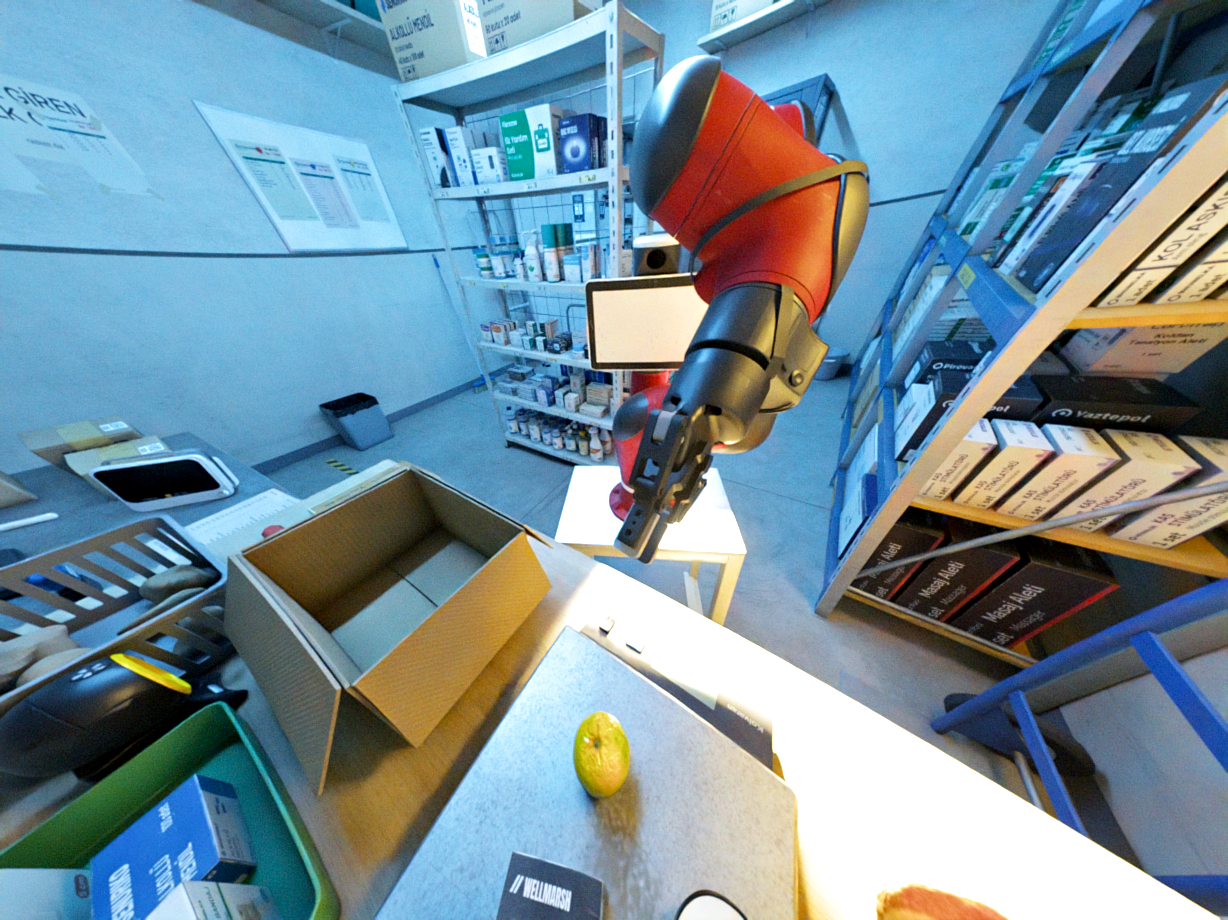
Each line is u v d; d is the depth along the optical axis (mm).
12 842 458
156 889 364
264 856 406
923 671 1259
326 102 2349
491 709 474
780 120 254
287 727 410
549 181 1363
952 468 988
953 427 866
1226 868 833
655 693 420
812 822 388
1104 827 993
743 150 248
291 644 397
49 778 495
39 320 1843
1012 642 1146
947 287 1410
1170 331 999
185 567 662
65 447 1052
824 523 1799
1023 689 915
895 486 1012
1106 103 1867
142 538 887
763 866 326
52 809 472
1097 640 790
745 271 263
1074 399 967
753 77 2765
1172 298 749
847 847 378
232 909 340
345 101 2414
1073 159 1149
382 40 2352
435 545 710
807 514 1855
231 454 2368
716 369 244
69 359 1910
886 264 2848
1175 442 904
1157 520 883
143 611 659
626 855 331
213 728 479
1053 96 2302
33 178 1778
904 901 296
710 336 257
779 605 1446
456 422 3034
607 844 336
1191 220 710
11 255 1778
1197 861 863
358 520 608
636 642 492
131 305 1980
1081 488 921
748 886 319
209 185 2071
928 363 1366
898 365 1587
